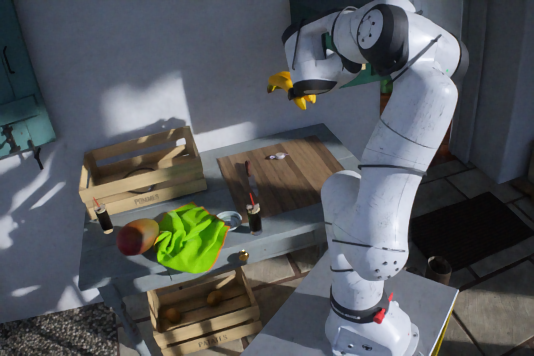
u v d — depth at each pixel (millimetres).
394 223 657
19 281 1853
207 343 1752
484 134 2532
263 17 1556
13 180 1589
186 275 1328
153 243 1248
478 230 2176
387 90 3800
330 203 770
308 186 1459
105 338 1863
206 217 1336
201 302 1995
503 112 2300
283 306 1024
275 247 1372
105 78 1502
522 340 1564
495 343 1586
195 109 1676
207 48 1560
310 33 972
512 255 1988
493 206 2319
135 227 1219
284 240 1367
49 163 1604
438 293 989
